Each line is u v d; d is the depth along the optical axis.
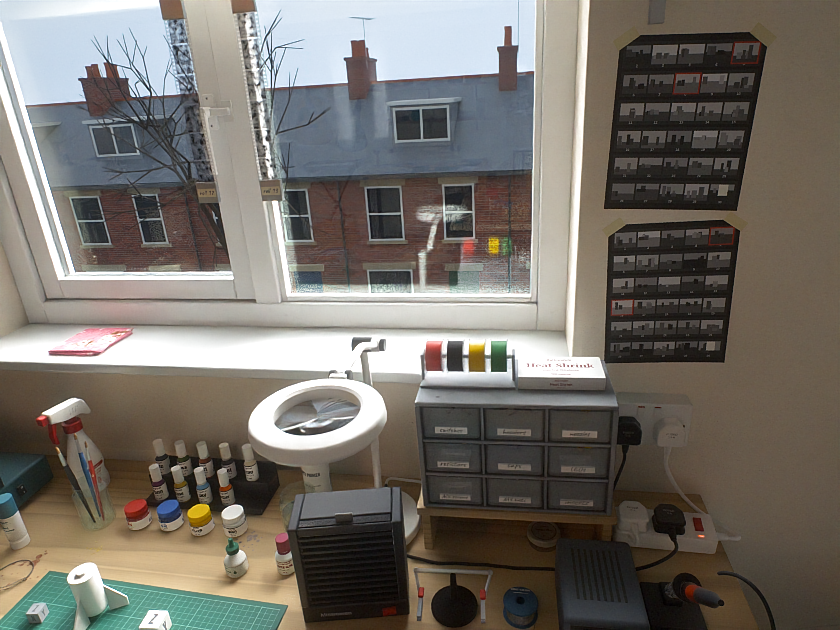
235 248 1.205
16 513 0.990
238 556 0.914
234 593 0.888
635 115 0.821
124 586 0.908
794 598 1.110
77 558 0.975
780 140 0.803
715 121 0.807
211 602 0.870
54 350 1.169
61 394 1.216
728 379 0.955
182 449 1.102
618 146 0.840
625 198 0.867
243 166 1.117
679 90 0.799
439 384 0.873
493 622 0.814
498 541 0.961
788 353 0.921
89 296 1.316
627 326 0.947
